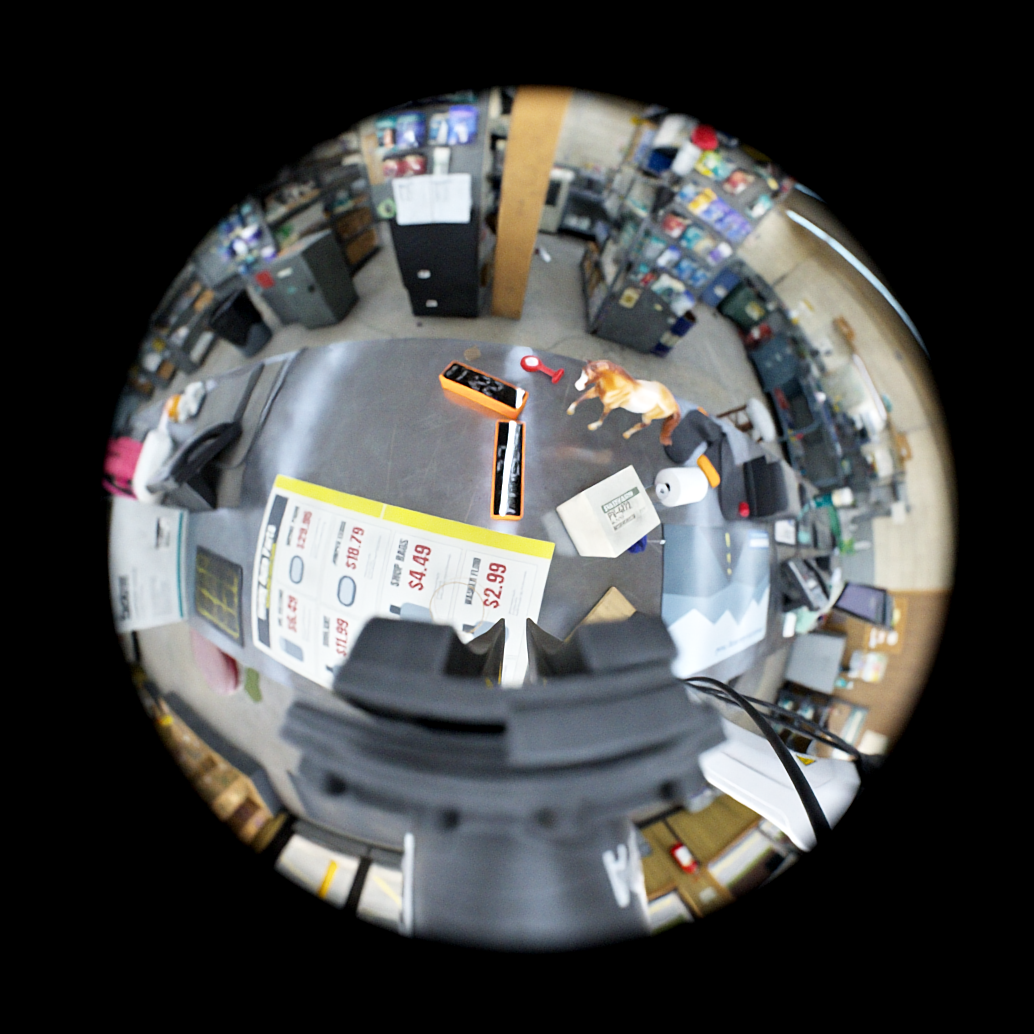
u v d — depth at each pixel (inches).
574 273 73.65
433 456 12.64
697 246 24.61
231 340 26.64
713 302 97.66
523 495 13.32
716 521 16.23
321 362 11.71
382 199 45.13
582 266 76.56
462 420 13.24
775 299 69.64
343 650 9.81
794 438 83.49
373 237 48.30
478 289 48.41
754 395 89.91
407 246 29.19
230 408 9.08
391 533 11.49
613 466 14.74
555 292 68.04
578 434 14.56
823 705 40.14
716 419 18.32
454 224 25.78
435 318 56.59
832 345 42.99
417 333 54.71
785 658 70.98
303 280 27.19
